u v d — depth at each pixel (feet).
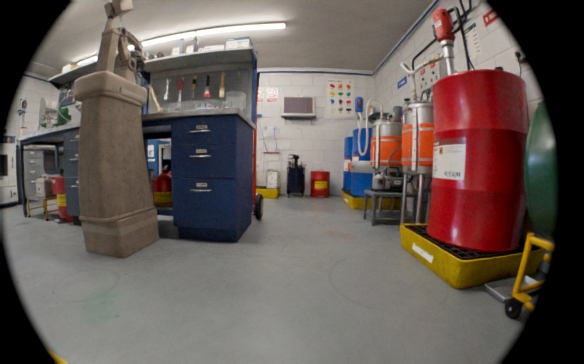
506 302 1.829
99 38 7.250
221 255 4.134
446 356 1.507
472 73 2.589
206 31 8.223
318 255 4.224
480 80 2.517
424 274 3.212
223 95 6.063
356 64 11.522
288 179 11.889
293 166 12.077
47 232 4.344
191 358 1.669
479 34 3.748
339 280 3.229
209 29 8.207
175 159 4.614
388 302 2.564
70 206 5.023
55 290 2.186
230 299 2.703
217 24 7.919
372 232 5.687
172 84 6.283
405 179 5.645
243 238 5.183
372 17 7.037
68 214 5.063
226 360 1.697
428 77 6.069
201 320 2.237
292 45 9.873
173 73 6.312
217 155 4.536
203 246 4.558
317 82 12.515
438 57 3.328
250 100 6.260
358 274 3.397
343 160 12.957
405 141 5.152
